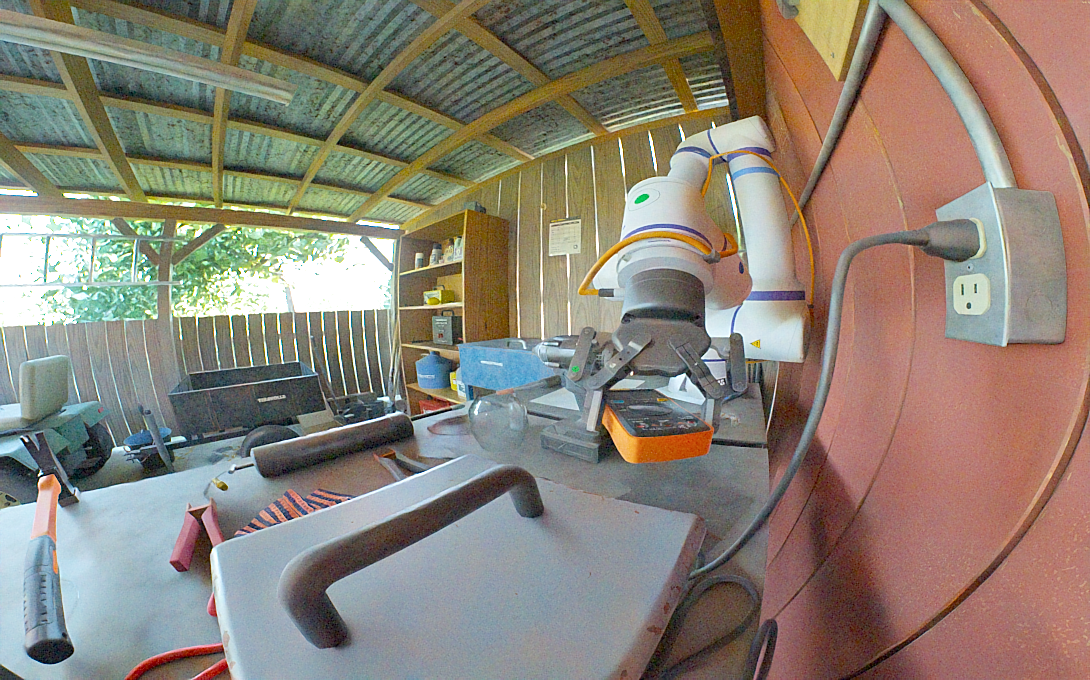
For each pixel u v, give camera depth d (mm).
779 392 1096
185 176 804
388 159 1516
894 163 163
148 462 575
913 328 189
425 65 795
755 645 76
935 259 143
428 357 2149
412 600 64
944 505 85
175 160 631
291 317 1930
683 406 690
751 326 606
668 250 246
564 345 458
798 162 519
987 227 58
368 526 69
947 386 126
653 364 234
